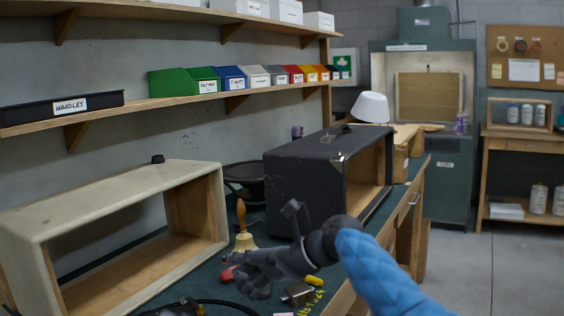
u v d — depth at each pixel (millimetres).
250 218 1233
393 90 3517
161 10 962
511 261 2448
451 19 3238
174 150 1242
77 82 890
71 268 905
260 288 664
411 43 2854
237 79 1201
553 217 2729
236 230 1149
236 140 1552
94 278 849
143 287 815
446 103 3255
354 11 3682
